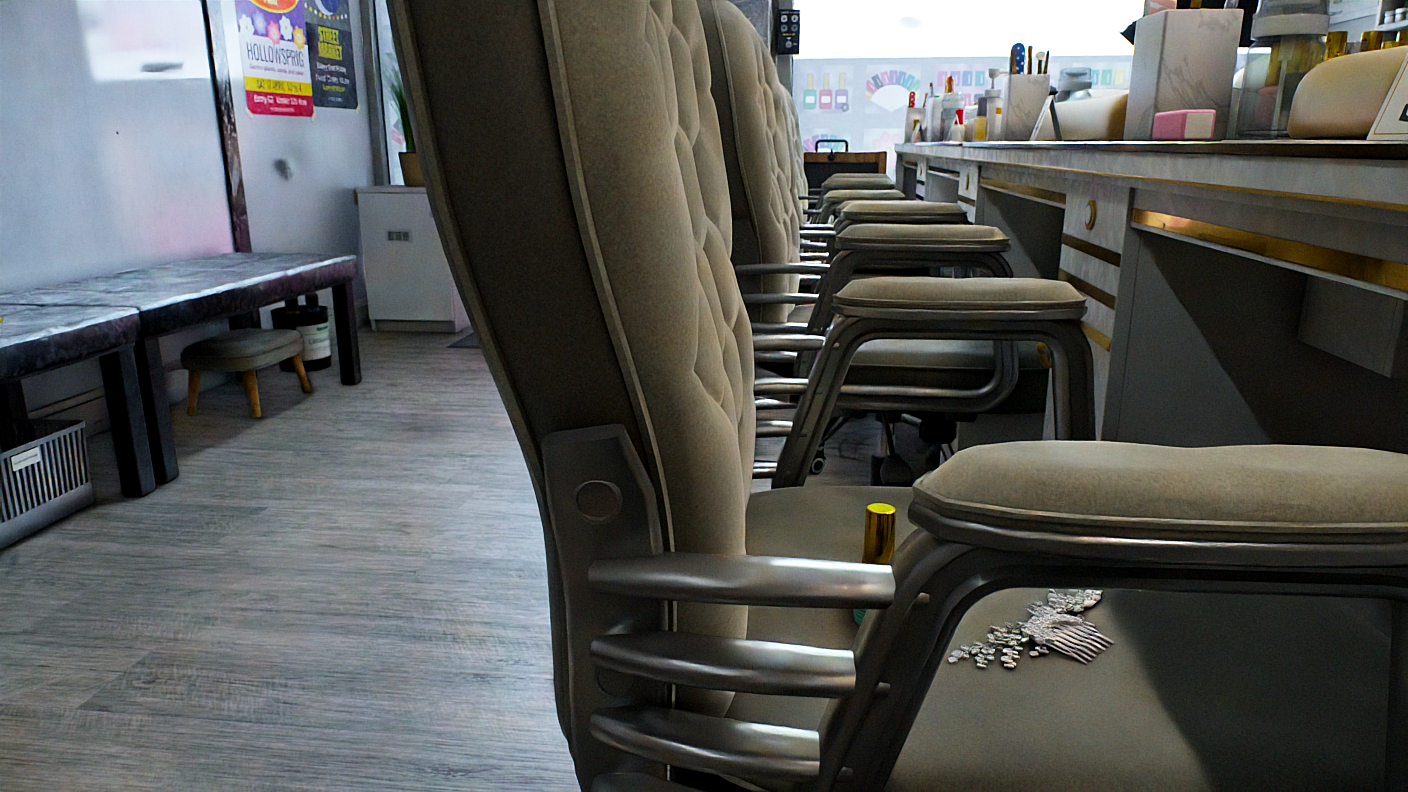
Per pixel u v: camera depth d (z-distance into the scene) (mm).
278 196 3485
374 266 3961
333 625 1580
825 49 3915
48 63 2430
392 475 2293
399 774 1207
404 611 1627
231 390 3083
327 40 3794
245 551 1867
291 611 1628
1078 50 3802
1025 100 1775
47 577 1756
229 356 2712
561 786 1184
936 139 2689
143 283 2454
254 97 3315
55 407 2479
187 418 2770
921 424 1577
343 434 2616
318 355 3341
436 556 1844
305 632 1558
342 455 2440
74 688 1398
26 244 2380
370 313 4019
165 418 2225
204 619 1601
